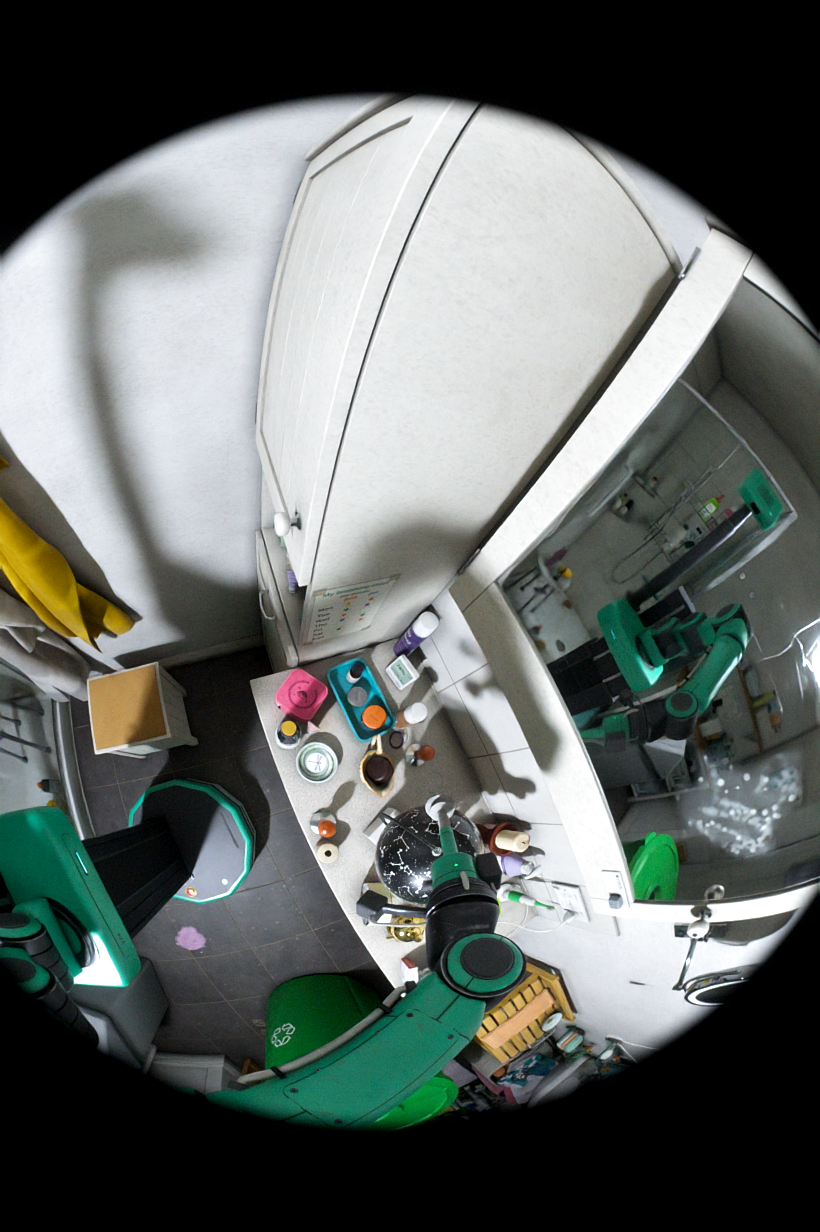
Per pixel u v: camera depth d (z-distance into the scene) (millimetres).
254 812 1165
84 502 479
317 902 1007
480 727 678
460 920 157
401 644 798
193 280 234
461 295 143
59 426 303
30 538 357
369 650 830
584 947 360
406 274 121
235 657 1514
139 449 471
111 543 623
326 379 206
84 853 214
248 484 714
